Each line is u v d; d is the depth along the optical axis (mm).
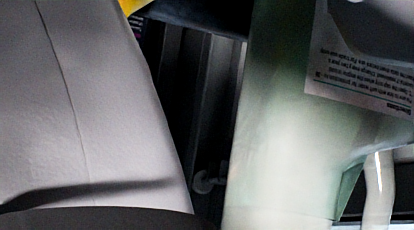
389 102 628
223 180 1746
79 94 139
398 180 1325
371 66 624
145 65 152
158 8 699
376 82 625
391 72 631
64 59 142
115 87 143
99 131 136
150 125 142
